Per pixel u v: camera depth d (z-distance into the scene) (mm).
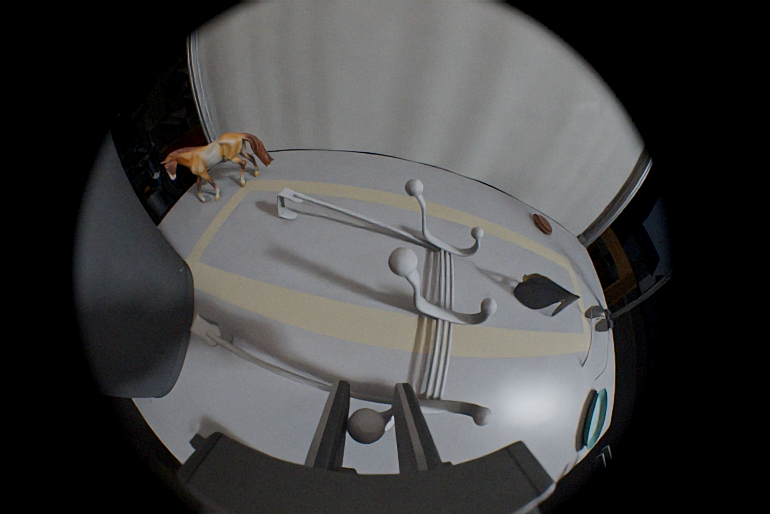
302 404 129
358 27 99
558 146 185
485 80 153
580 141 130
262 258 203
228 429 96
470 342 171
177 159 139
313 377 144
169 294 111
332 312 178
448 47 115
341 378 146
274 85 212
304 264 204
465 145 300
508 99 166
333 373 148
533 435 100
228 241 213
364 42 134
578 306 207
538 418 113
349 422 63
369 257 216
